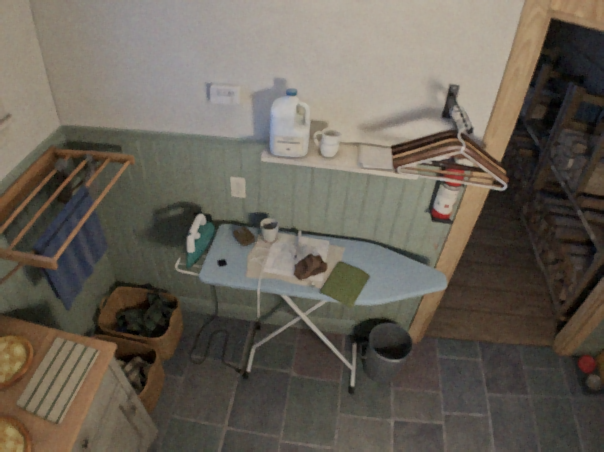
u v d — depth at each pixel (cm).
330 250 192.0
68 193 173.5
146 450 187.3
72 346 142.1
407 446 205.4
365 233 201.0
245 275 177.7
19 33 139.2
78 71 160.9
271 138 154.8
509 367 242.9
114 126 178.1
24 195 159.2
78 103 171.8
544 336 261.0
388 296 172.8
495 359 247.5
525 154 365.8
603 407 218.0
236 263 182.9
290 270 181.4
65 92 168.6
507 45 131.8
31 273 171.9
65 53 155.5
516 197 364.1
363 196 186.2
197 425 209.4
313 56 146.5
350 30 138.0
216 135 175.1
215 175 189.6
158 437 202.0
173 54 152.2
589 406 219.3
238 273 178.6
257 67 152.2
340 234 203.7
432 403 224.8
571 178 277.7
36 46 151.4
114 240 231.0
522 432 209.4
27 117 155.8
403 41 137.8
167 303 245.8
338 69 148.5
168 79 159.7
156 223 216.5
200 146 179.7
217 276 176.6
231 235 196.4
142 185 199.6
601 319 219.1
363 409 221.6
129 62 156.3
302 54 146.5
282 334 257.6
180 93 163.5
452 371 241.0
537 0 117.5
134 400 170.5
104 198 209.3
